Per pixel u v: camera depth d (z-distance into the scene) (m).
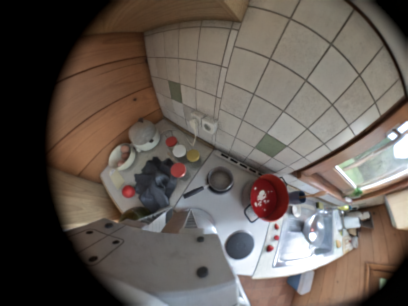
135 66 0.135
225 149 0.469
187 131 0.480
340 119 0.146
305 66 0.112
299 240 0.301
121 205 0.129
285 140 0.282
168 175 0.310
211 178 0.387
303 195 0.339
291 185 0.531
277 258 0.220
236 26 0.087
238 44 0.120
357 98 0.088
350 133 0.148
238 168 0.487
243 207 0.353
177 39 0.112
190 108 0.330
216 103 0.272
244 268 0.172
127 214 0.094
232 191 0.397
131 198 0.173
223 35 0.107
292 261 0.207
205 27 0.091
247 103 0.237
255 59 0.140
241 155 0.454
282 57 0.118
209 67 0.180
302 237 0.316
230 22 0.080
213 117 0.329
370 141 0.111
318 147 0.243
